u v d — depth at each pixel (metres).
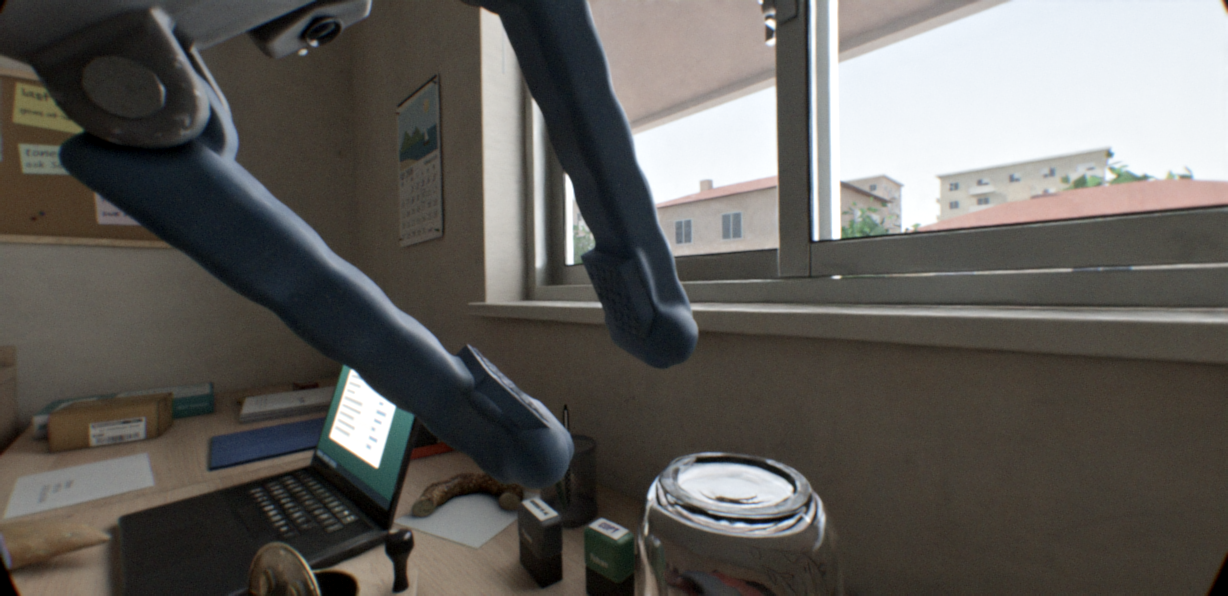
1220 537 0.297
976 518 0.392
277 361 1.548
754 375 0.540
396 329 0.105
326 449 0.746
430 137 1.189
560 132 0.125
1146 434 0.324
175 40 0.079
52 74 0.069
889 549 0.440
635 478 0.683
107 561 0.532
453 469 0.782
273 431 0.996
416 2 1.262
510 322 0.931
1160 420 0.320
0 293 1.151
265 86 1.535
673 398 0.628
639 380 0.674
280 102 1.563
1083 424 0.346
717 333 0.576
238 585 0.459
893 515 0.437
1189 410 0.310
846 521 0.467
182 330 1.386
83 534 0.523
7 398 1.084
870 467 0.450
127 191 0.077
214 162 0.083
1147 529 0.324
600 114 0.119
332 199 1.669
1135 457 0.328
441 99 1.155
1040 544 0.364
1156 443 0.321
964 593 0.400
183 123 0.077
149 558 0.509
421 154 1.235
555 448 0.125
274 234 0.089
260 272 0.089
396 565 0.438
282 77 1.568
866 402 0.452
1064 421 0.353
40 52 0.067
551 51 0.110
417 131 1.253
